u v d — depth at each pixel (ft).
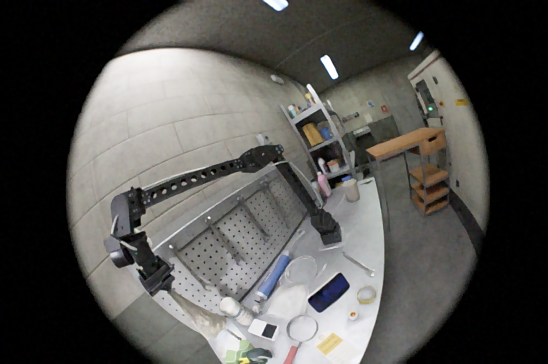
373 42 2.705
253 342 0.784
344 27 2.003
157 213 1.165
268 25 1.921
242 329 1.009
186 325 0.816
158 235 1.063
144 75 0.833
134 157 0.974
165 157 1.360
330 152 5.799
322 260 1.731
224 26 1.405
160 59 1.000
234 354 0.598
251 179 2.371
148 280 0.431
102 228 0.448
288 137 3.862
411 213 3.558
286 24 1.995
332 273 1.410
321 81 8.355
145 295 0.633
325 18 1.592
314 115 4.467
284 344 0.695
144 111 1.042
